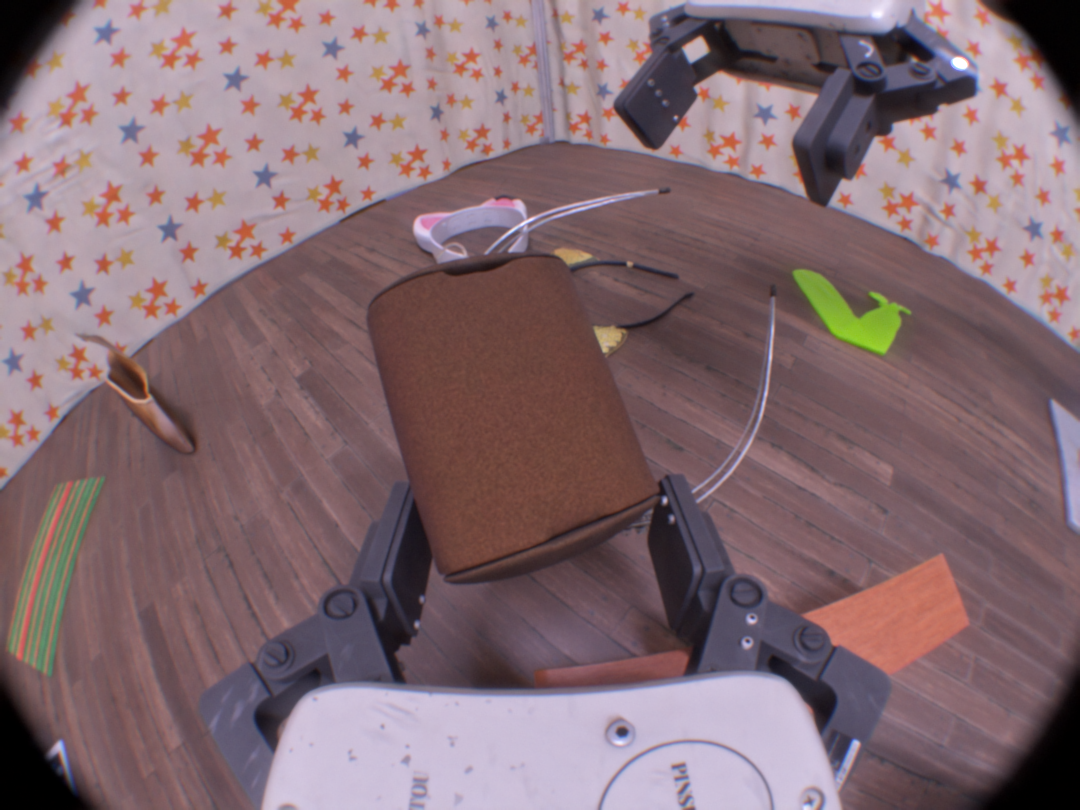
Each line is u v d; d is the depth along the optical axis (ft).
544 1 2.224
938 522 0.661
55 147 0.741
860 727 0.170
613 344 1.156
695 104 2.166
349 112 1.934
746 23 0.375
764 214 1.824
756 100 1.865
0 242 0.669
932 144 1.266
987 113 0.881
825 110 0.274
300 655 0.243
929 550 0.624
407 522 0.353
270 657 0.230
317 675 0.260
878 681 0.197
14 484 0.948
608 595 0.704
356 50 1.712
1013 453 0.713
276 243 1.995
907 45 0.242
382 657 0.236
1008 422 0.790
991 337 1.077
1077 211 0.669
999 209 1.108
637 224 1.747
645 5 1.857
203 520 0.855
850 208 1.885
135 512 0.868
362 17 1.592
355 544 0.810
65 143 0.779
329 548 0.804
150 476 0.966
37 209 0.787
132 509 0.875
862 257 1.511
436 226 1.682
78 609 0.609
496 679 0.611
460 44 2.141
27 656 0.421
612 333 1.169
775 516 0.766
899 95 0.245
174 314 1.677
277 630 0.667
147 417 0.894
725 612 0.261
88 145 0.889
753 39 0.399
